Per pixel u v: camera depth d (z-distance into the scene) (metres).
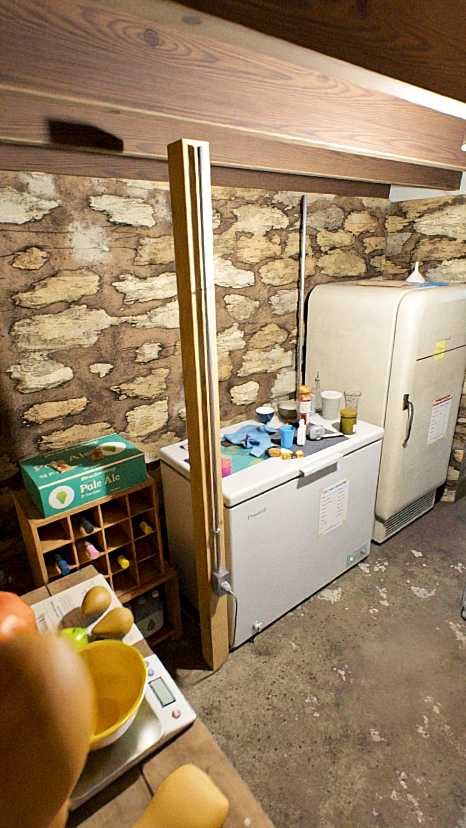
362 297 2.306
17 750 0.146
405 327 2.131
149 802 0.702
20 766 0.144
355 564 2.537
